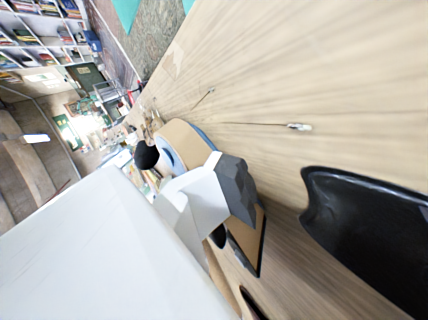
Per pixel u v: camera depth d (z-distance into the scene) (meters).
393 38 0.057
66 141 5.560
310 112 0.079
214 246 0.345
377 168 0.074
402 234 0.077
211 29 0.098
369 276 0.097
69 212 0.052
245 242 0.119
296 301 0.176
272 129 0.097
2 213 3.249
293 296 0.176
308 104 0.078
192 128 0.171
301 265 0.143
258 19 0.077
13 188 3.488
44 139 4.728
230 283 0.357
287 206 0.121
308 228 0.114
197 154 0.149
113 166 0.076
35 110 5.468
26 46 2.853
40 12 2.423
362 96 0.066
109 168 0.075
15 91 4.727
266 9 0.074
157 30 1.153
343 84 0.067
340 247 0.101
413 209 0.072
